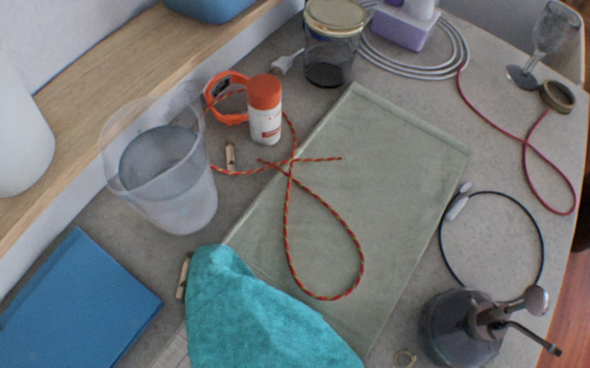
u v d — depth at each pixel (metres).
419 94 0.540
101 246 0.411
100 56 0.458
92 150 0.387
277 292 0.360
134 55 0.457
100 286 0.371
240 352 0.332
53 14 0.388
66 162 0.373
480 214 0.443
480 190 0.461
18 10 0.340
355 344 0.360
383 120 0.503
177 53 0.457
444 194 0.448
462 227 0.434
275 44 0.585
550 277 0.402
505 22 1.034
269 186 0.444
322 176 0.457
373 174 0.460
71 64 0.461
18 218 0.339
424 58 0.584
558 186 0.469
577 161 0.494
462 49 0.598
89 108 0.411
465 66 0.575
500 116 0.528
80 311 0.357
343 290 0.389
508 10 0.996
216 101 0.476
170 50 0.461
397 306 0.387
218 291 0.361
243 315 0.343
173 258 0.408
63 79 0.437
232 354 0.333
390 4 0.561
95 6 0.437
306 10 0.437
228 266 0.391
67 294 0.365
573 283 1.306
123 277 0.377
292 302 0.353
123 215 0.431
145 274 0.398
